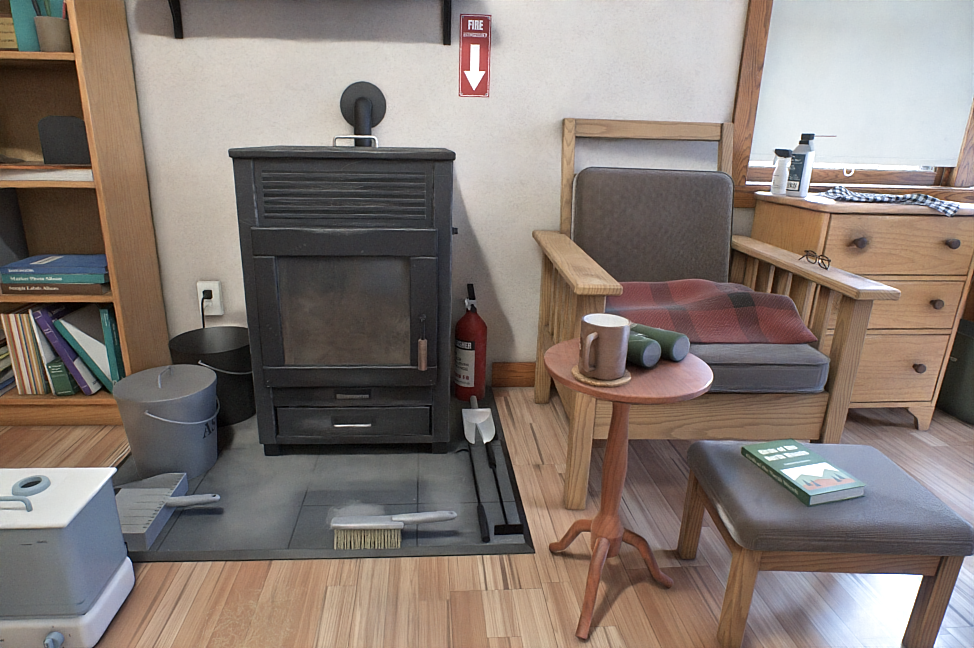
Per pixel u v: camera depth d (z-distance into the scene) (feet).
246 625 3.673
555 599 3.953
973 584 4.132
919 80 6.852
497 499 4.988
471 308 6.402
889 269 5.784
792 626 3.750
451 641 3.599
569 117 6.456
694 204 6.107
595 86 6.376
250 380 6.183
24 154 6.090
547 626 3.728
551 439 6.089
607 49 6.270
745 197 6.801
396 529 4.367
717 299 5.055
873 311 5.911
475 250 6.831
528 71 6.282
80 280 5.703
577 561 4.320
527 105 6.387
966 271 5.851
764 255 5.573
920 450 5.979
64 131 5.476
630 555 4.391
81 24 5.026
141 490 4.947
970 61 6.826
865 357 6.065
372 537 4.356
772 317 4.926
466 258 6.852
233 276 6.722
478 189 6.623
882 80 6.822
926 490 3.586
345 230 4.809
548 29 6.169
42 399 5.963
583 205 6.114
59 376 5.961
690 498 4.204
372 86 6.200
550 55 6.249
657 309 4.979
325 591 3.975
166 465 5.004
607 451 3.676
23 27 5.254
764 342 4.759
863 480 3.640
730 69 6.418
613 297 5.313
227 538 4.411
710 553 4.422
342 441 5.491
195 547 4.302
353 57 6.119
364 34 6.060
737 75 6.442
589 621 3.625
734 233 6.988
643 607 3.894
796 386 4.563
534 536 4.588
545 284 6.457
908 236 5.693
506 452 5.775
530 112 6.411
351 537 4.343
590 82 6.360
